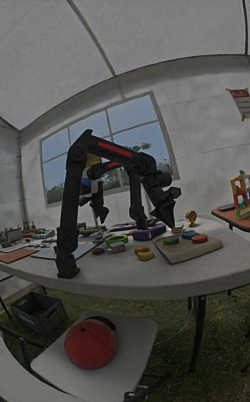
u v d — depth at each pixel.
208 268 0.258
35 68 0.934
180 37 0.729
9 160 1.447
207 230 0.506
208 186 0.922
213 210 0.833
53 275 0.375
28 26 0.502
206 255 0.319
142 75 1.053
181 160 0.986
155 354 0.470
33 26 0.520
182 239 0.463
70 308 1.042
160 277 0.285
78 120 1.275
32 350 0.482
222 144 0.871
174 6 0.434
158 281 0.271
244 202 0.488
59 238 0.364
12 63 0.793
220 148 0.879
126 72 1.098
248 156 0.797
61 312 0.874
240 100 0.767
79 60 0.964
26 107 1.352
